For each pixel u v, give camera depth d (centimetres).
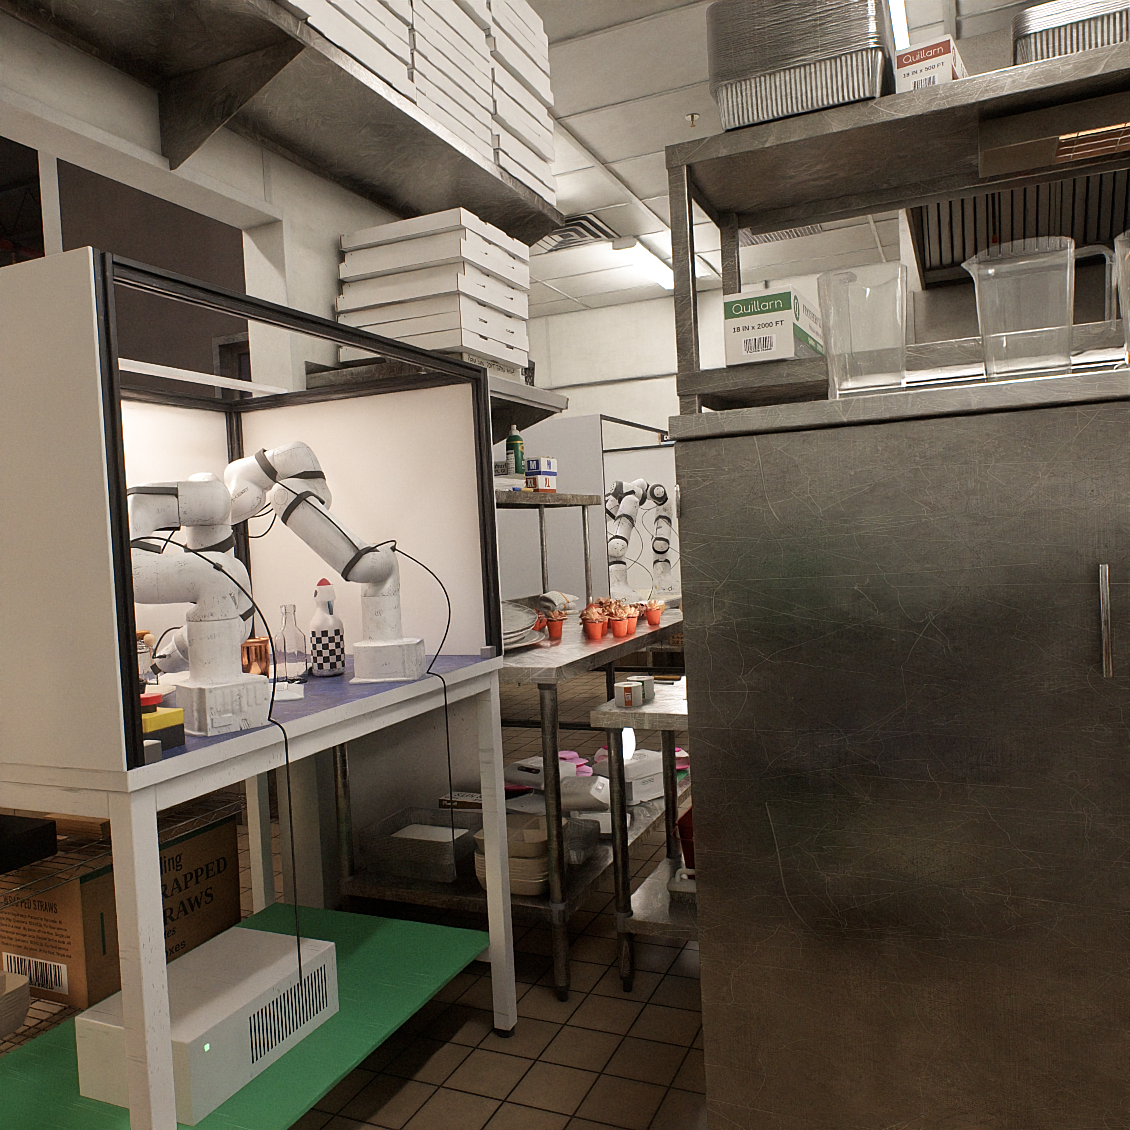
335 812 269.3
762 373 176.0
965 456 122.1
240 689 144.0
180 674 214.2
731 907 138.0
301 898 264.3
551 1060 207.9
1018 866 121.9
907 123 174.2
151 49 204.8
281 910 243.3
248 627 174.8
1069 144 179.7
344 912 239.8
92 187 416.9
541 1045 214.3
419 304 264.0
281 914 240.7
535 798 324.5
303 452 191.3
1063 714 118.9
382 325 269.2
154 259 403.9
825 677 130.8
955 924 125.4
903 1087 129.2
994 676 122.0
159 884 126.0
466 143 264.1
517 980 246.2
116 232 412.3
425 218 264.8
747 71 171.5
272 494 181.8
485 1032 221.2
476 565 221.1
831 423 127.5
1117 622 116.0
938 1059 127.1
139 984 123.1
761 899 136.1
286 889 266.4
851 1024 131.6
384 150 263.8
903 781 127.2
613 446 798.8
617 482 518.3
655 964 251.2
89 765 122.6
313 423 238.3
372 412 230.9
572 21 350.5
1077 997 119.8
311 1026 181.2
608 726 231.2
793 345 170.7
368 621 188.7
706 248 645.3
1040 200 443.5
